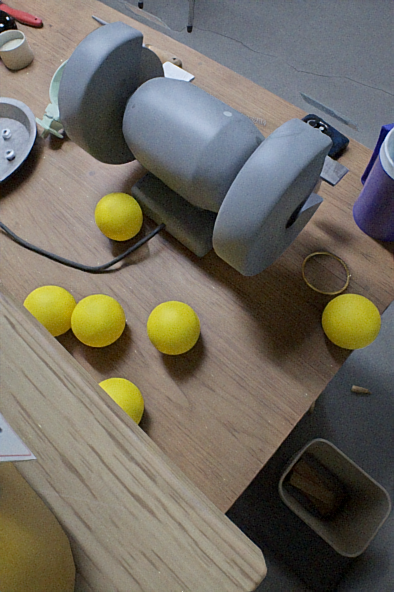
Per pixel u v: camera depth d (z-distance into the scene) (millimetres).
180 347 472
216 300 545
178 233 548
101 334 478
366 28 2063
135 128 465
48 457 105
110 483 102
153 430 485
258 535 1194
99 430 107
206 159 426
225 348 518
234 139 423
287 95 1892
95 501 100
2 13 794
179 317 467
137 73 495
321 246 567
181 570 93
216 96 696
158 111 446
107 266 565
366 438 1282
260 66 1984
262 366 506
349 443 1280
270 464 1272
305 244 570
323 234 575
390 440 1274
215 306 542
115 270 574
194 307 544
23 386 113
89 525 98
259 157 369
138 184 565
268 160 366
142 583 92
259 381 499
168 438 480
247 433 476
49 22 823
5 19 787
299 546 1174
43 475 103
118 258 562
